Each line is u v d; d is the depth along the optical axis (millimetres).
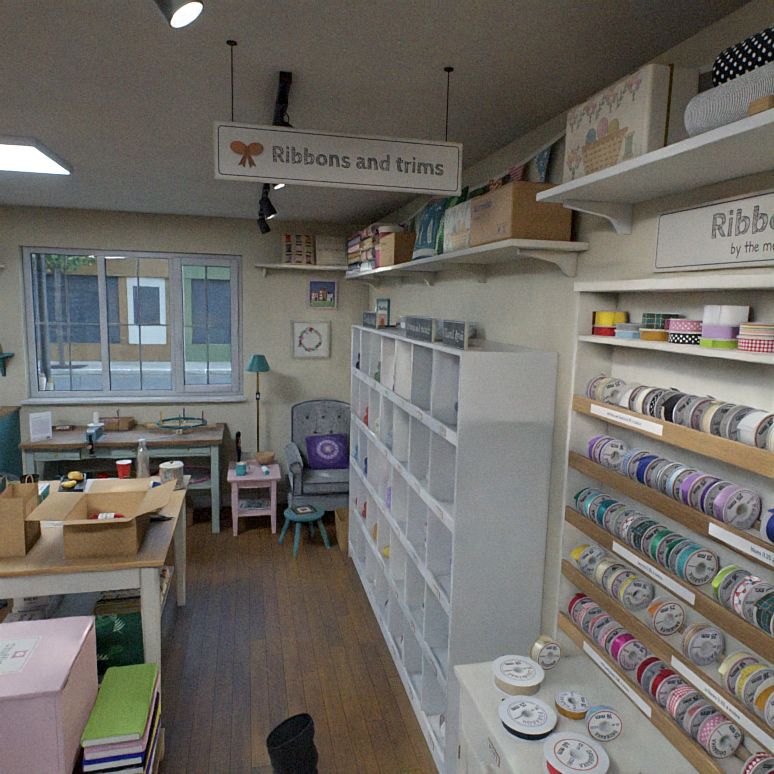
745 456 1163
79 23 1498
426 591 2481
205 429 4962
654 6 1340
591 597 1690
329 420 5299
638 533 1515
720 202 1377
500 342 2614
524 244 1877
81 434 4671
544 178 2217
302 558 4327
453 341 2189
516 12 1384
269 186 3418
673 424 1360
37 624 2235
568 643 1901
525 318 2377
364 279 4990
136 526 2483
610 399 1682
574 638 1781
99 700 2174
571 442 1801
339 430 5317
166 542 2614
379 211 4483
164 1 1005
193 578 3976
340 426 5319
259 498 5115
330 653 3171
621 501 1756
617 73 1728
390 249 3471
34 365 4935
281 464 5444
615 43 1532
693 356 1468
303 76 1815
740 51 1080
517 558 2202
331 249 5125
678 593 1347
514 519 2176
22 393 4866
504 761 1484
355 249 4634
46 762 1903
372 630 3404
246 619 3485
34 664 1994
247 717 2670
